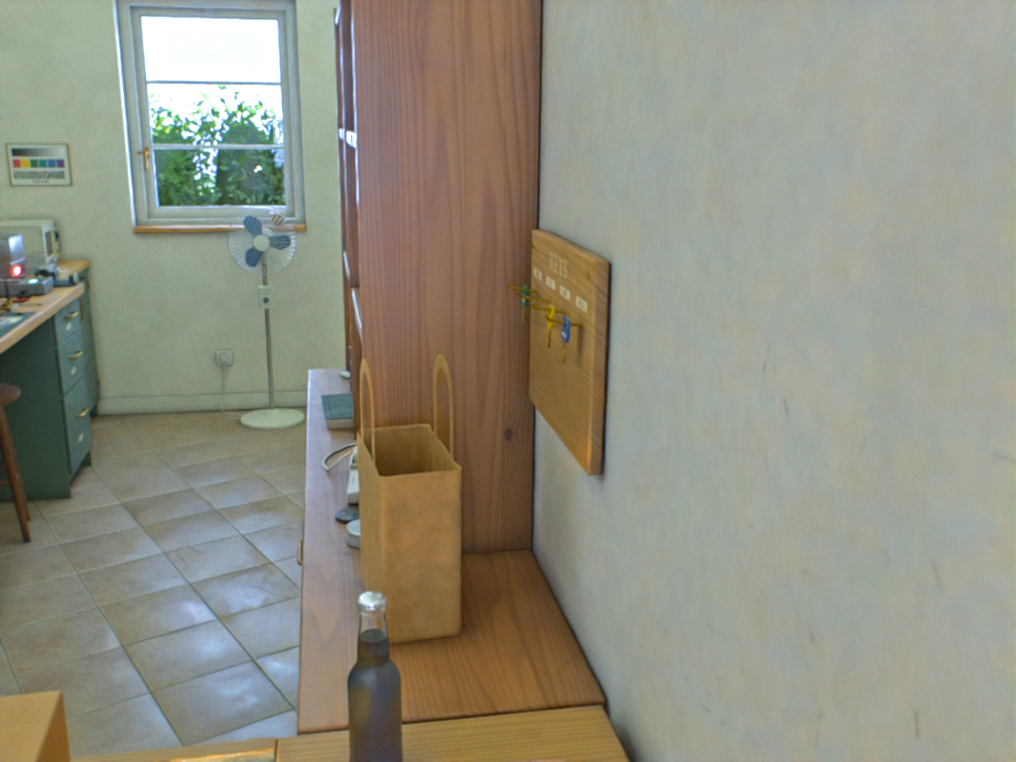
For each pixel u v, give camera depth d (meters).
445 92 1.388
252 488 4.317
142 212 5.233
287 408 5.523
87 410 4.332
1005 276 0.470
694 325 0.868
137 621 3.164
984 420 0.490
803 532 0.682
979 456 0.494
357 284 2.054
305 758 1.040
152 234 5.177
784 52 0.682
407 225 1.427
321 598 1.431
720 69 0.790
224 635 3.083
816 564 0.666
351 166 1.989
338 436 2.167
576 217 1.251
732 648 0.813
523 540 1.595
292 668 2.901
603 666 1.210
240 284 5.329
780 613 0.723
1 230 4.721
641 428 1.026
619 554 1.123
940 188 0.517
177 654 2.971
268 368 5.215
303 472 4.519
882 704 0.592
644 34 0.968
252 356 5.443
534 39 1.391
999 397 0.478
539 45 1.395
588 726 1.100
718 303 0.813
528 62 1.398
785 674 0.718
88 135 4.994
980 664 0.500
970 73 0.490
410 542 1.276
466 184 1.427
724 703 0.834
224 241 5.254
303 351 5.488
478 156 1.420
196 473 4.494
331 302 5.445
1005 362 0.473
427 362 1.487
